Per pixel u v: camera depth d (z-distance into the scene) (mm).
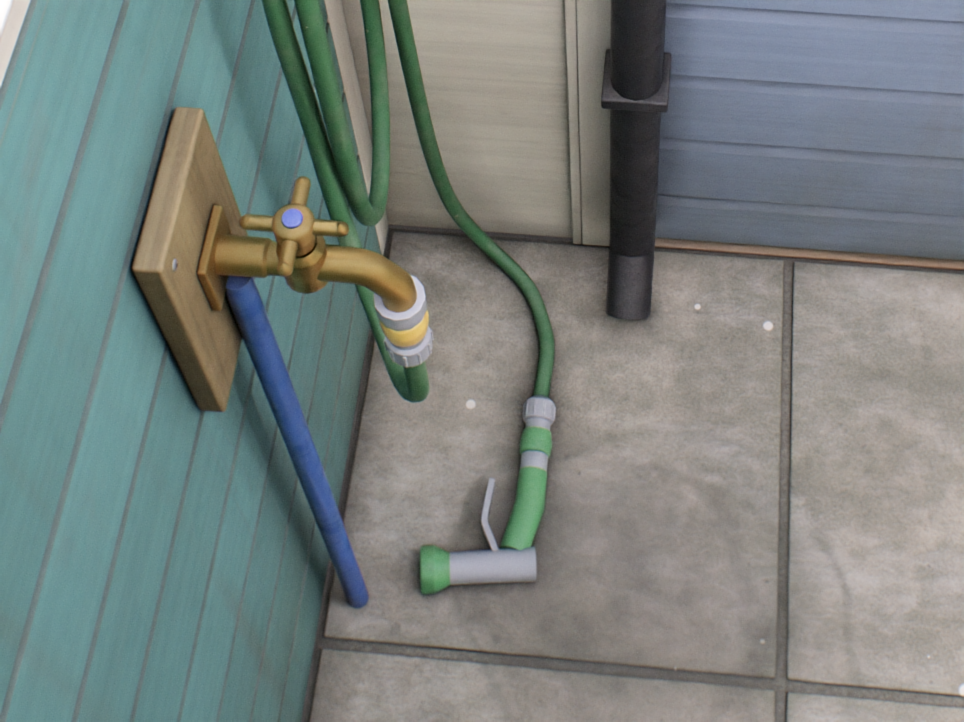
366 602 1749
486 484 1822
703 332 1920
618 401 1874
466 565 1736
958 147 1753
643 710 1684
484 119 1798
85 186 965
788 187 1850
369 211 1432
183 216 1081
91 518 1011
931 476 1817
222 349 1198
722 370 1893
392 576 1766
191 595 1244
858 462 1828
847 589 1749
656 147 1703
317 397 1655
